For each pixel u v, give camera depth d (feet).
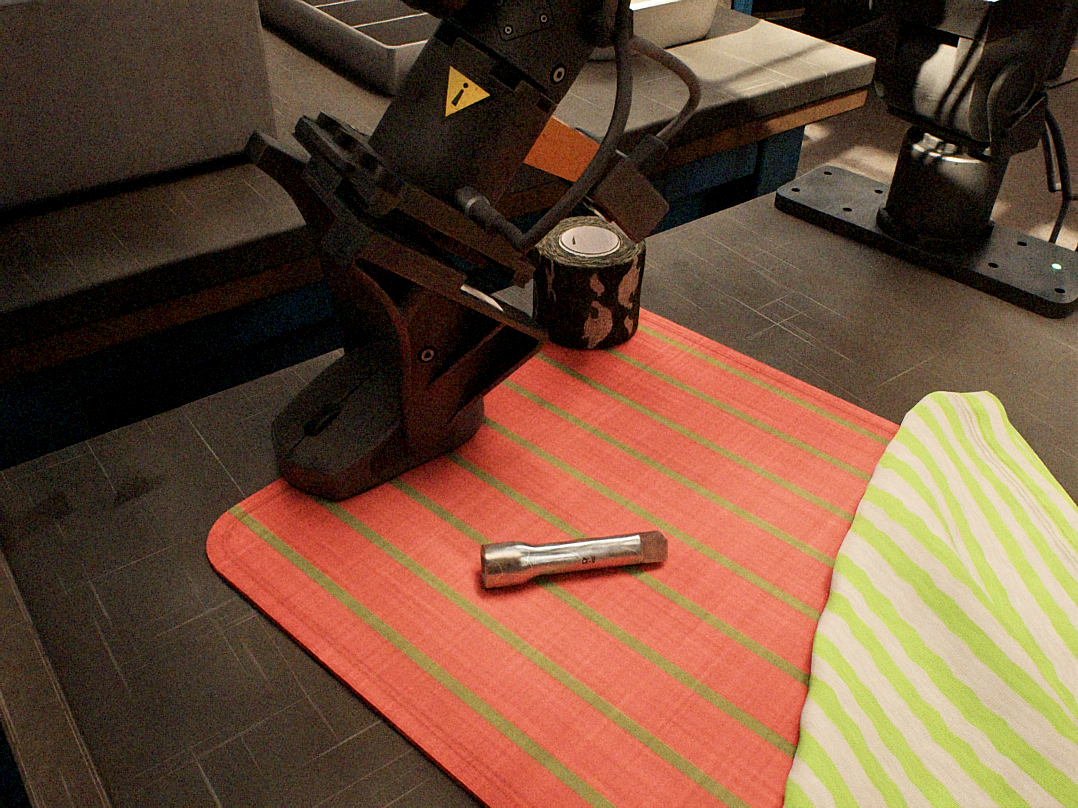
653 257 1.993
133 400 1.986
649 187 1.429
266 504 1.384
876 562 1.255
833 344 1.754
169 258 1.623
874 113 10.216
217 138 1.851
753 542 1.344
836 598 1.218
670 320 1.807
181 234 1.690
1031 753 1.062
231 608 1.248
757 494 1.421
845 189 2.187
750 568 1.305
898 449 1.436
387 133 1.241
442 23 1.235
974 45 1.655
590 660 1.181
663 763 1.073
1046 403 1.627
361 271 1.111
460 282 1.189
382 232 1.122
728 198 2.748
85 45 1.633
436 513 1.376
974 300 1.885
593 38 1.198
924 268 1.980
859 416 1.571
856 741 1.067
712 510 1.392
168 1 1.676
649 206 1.449
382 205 1.140
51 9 1.576
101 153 1.737
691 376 1.649
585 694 1.142
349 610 1.235
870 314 1.837
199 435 1.518
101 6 1.617
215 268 1.672
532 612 1.238
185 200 1.793
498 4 1.173
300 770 1.070
